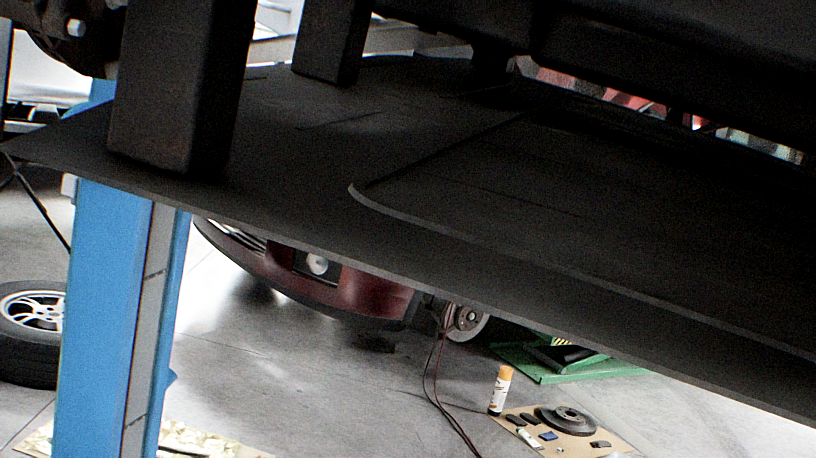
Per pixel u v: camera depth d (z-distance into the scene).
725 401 5.948
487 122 0.764
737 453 5.295
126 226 2.499
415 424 4.581
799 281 0.561
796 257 0.594
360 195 0.463
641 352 0.378
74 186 2.525
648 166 0.745
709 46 0.338
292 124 0.575
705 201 0.712
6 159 4.825
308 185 0.464
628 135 0.871
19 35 5.112
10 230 5.367
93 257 2.555
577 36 0.801
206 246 5.933
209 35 0.397
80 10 0.914
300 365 4.810
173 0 0.393
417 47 0.876
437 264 0.407
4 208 5.641
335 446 4.203
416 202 0.470
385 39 0.880
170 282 2.782
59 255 5.232
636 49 0.794
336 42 0.721
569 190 0.595
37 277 4.910
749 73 0.783
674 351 0.390
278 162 0.488
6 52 2.460
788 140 0.794
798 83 0.380
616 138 0.860
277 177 0.463
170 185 0.409
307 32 0.723
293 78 0.719
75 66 0.940
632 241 0.537
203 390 4.326
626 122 0.992
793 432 5.803
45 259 5.136
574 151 0.730
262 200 0.423
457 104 0.807
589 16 0.389
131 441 2.898
